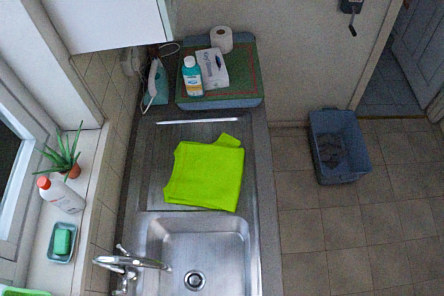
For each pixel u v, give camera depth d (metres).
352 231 1.792
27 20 0.575
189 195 1.052
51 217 0.815
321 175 1.837
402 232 1.735
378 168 2.009
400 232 1.737
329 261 1.709
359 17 1.370
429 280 1.532
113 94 1.073
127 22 0.681
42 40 0.632
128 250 0.980
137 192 1.099
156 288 1.026
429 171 1.940
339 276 1.649
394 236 1.730
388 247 1.698
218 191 1.050
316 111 2.030
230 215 1.020
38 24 0.605
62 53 0.724
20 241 0.722
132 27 0.696
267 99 2.006
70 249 0.754
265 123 1.216
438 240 1.659
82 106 0.870
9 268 0.653
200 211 1.038
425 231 1.710
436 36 1.899
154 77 1.237
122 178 1.137
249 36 1.451
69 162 0.847
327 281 1.644
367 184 1.954
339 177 1.759
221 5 1.363
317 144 2.075
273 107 2.083
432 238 1.675
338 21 1.408
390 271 1.613
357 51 1.581
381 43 1.491
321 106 2.058
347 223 1.825
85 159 0.917
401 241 1.704
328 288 1.620
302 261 1.732
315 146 1.944
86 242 0.768
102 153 0.924
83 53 0.830
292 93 1.944
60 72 0.735
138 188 1.107
